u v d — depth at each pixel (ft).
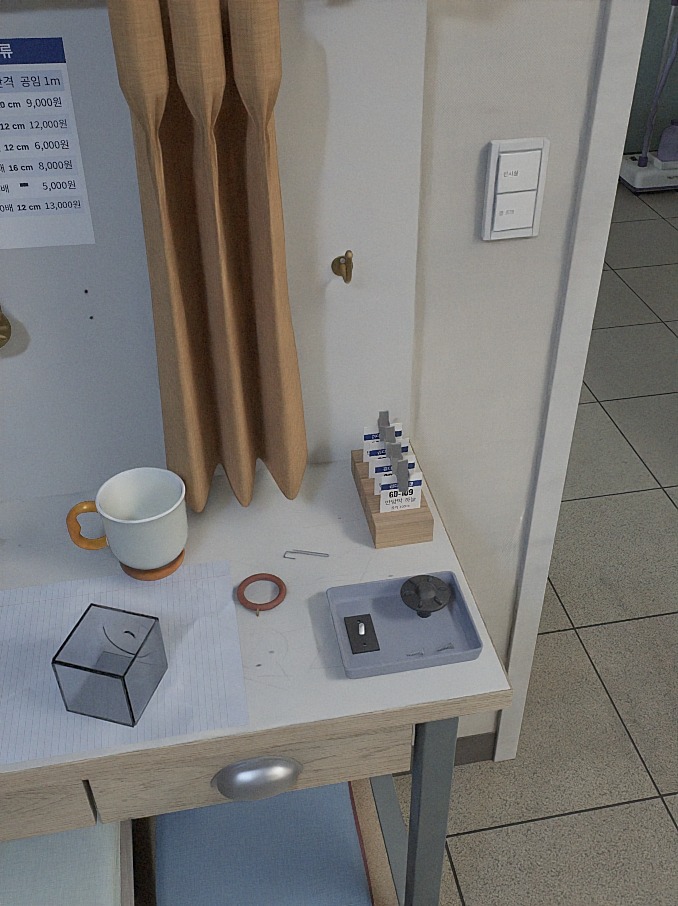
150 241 3.014
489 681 3.046
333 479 3.922
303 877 4.296
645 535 7.714
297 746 3.216
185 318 3.109
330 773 3.356
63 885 4.098
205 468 3.497
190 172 2.969
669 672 6.541
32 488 3.802
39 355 3.440
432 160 3.431
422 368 3.998
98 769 2.848
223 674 3.074
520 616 5.098
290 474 3.454
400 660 3.104
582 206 3.625
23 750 2.839
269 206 2.797
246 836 4.452
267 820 4.518
